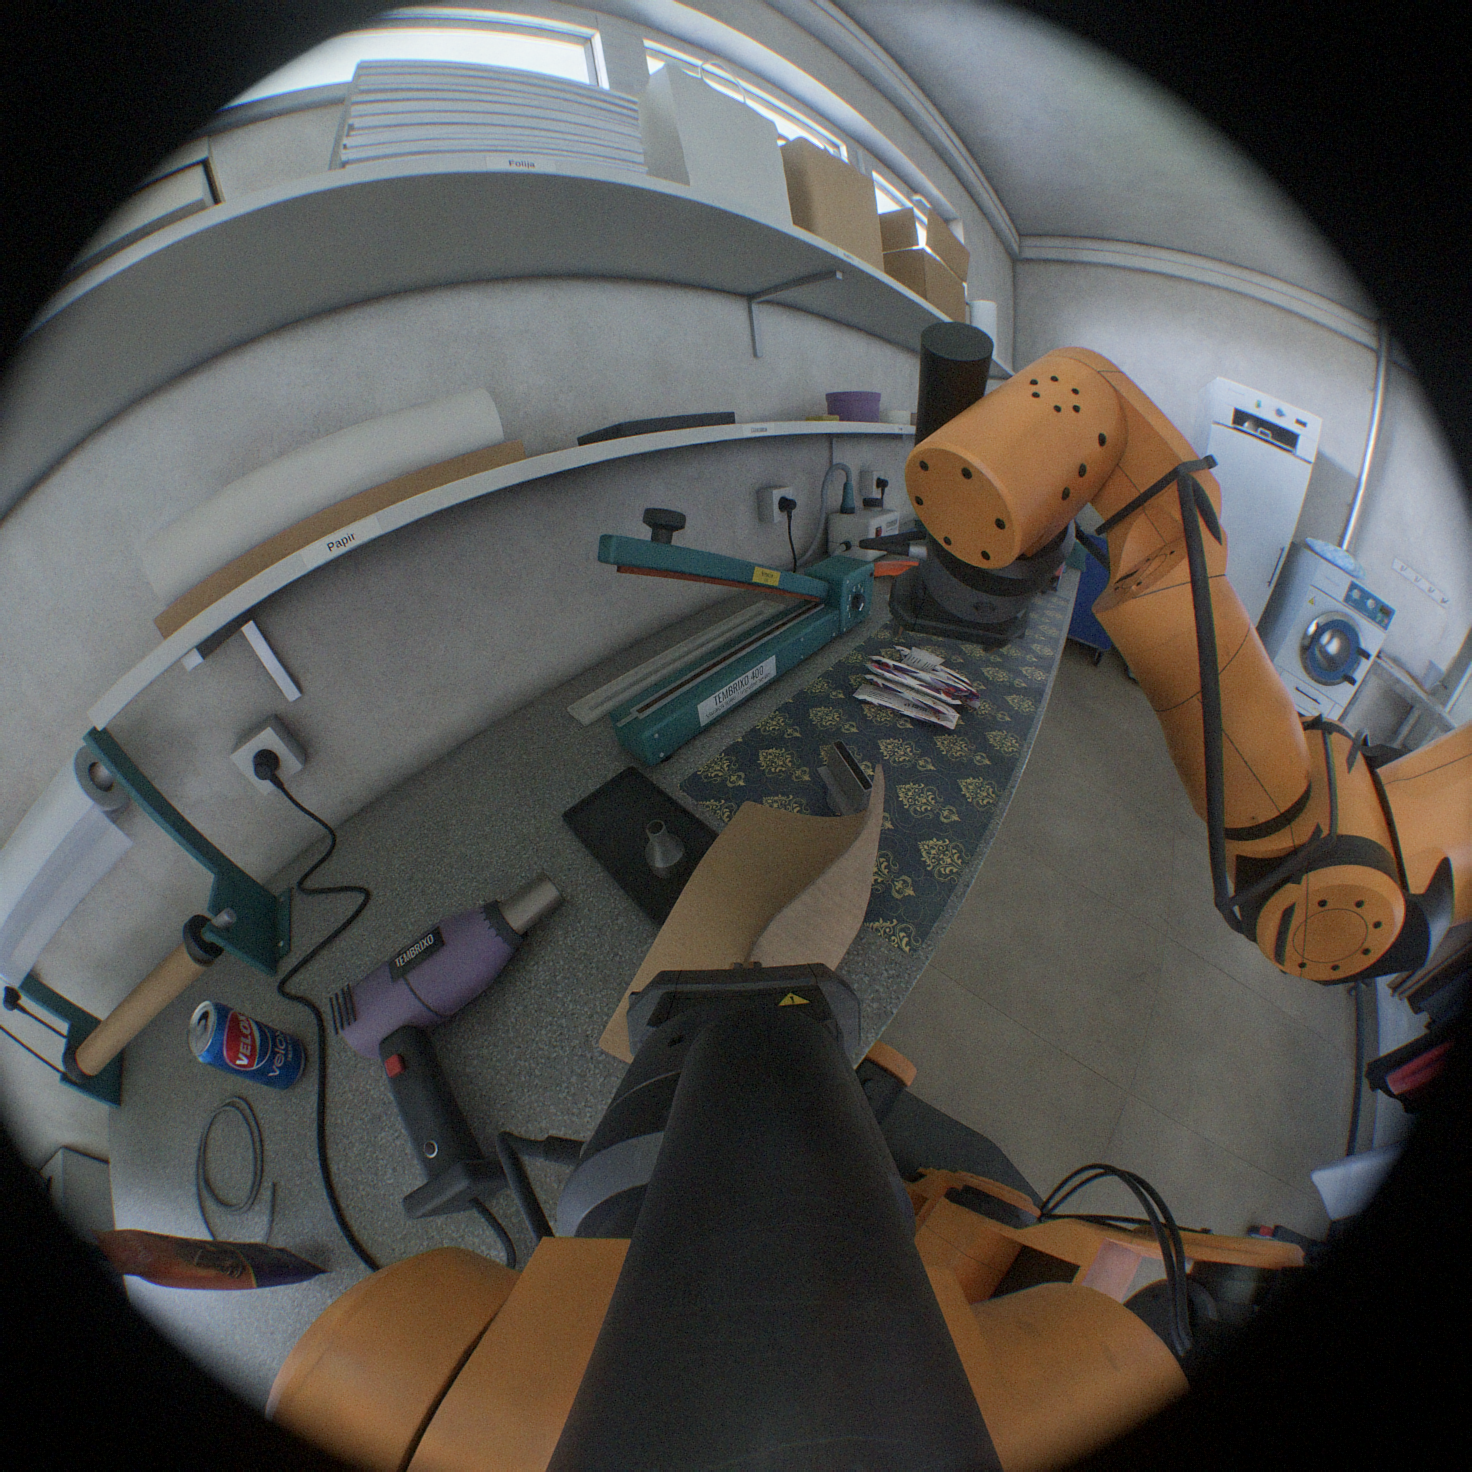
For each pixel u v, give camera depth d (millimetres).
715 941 283
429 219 147
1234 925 94
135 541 163
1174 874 969
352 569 399
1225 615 82
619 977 316
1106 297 935
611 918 360
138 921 245
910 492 156
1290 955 60
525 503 528
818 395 810
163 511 179
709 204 236
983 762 437
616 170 166
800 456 873
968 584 202
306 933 355
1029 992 883
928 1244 228
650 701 509
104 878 196
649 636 819
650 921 349
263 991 289
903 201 655
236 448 219
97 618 148
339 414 292
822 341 727
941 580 223
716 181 255
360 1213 141
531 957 335
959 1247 195
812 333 696
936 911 318
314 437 285
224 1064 151
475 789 523
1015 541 121
